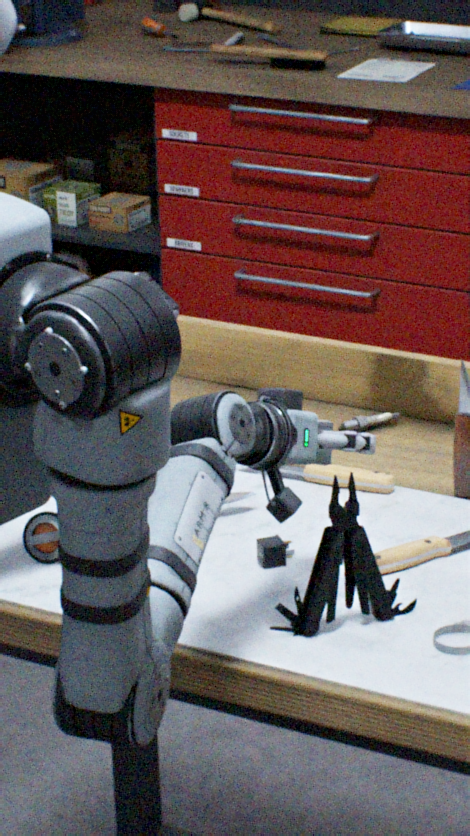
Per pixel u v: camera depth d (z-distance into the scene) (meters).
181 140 4.706
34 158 5.402
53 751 3.774
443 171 4.402
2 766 3.730
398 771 3.673
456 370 2.738
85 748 3.780
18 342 1.732
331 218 4.573
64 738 3.816
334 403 2.849
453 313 4.493
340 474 2.572
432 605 2.282
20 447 1.819
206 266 4.775
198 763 3.721
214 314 4.804
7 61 4.830
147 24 4.938
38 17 4.861
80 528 1.781
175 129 4.705
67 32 4.926
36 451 1.778
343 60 4.645
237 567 2.385
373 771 3.676
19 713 3.905
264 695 2.167
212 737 3.804
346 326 4.637
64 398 1.716
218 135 4.653
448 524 2.473
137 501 1.774
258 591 2.327
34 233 1.781
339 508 2.191
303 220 4.610
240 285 4.745
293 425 2.170
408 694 2.102
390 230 4.508
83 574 1.802
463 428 2.513
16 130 5.322
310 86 4.452
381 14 5.088
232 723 3.848
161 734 3.819
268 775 3.676
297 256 4.646
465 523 2.474
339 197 4.547
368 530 2.465
